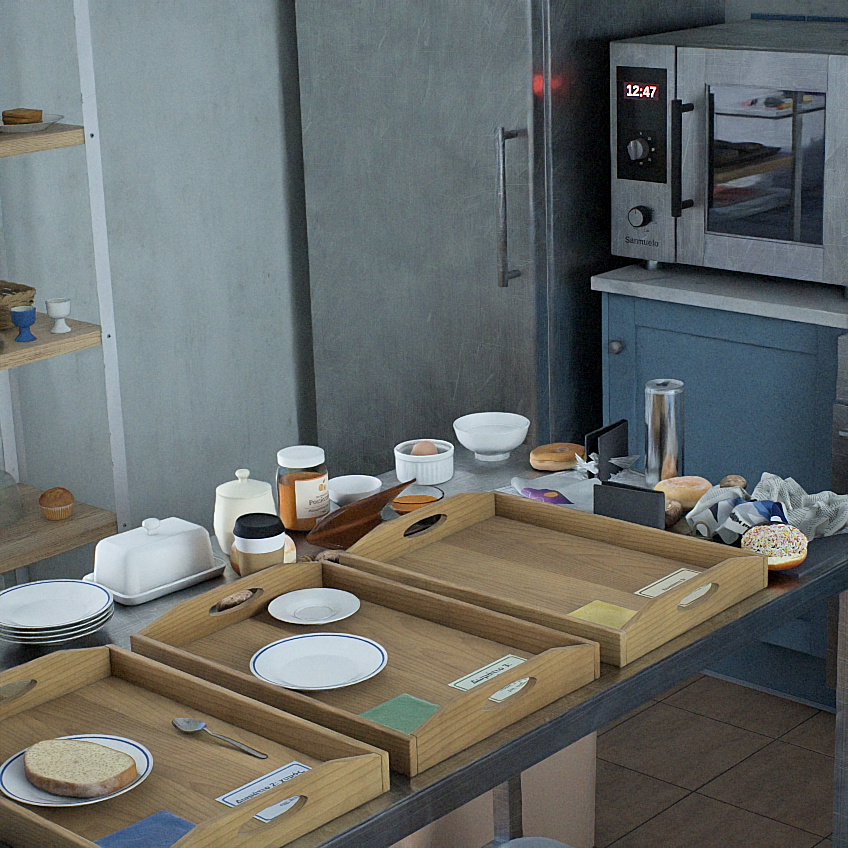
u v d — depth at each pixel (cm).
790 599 247.2
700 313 409.8
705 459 419.0
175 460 457.9
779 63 383.8
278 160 466.1
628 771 395.9
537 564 256.0
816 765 395.5
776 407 403.3
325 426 472.6
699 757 400.8
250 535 244.4
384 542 257.7
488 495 273.1
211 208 452.9
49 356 378.2
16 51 405.7
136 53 429.1
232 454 471.2
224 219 456.5
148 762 200.0
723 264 404.1
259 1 453.1
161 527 257.5
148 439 450.6
